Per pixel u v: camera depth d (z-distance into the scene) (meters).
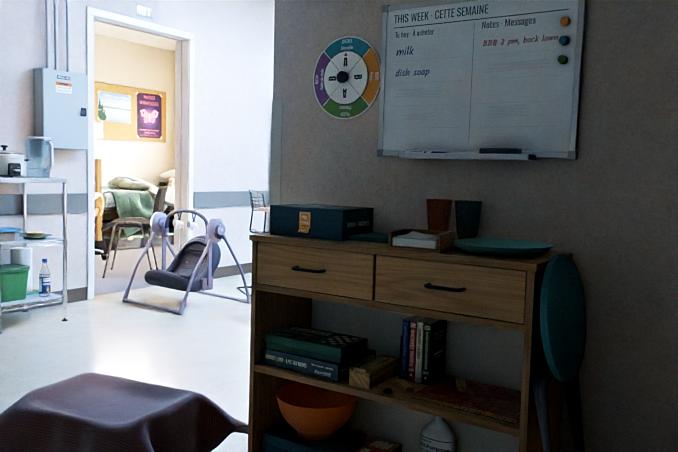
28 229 4.578
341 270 1.920
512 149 1.884
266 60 6.473
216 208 6.045
